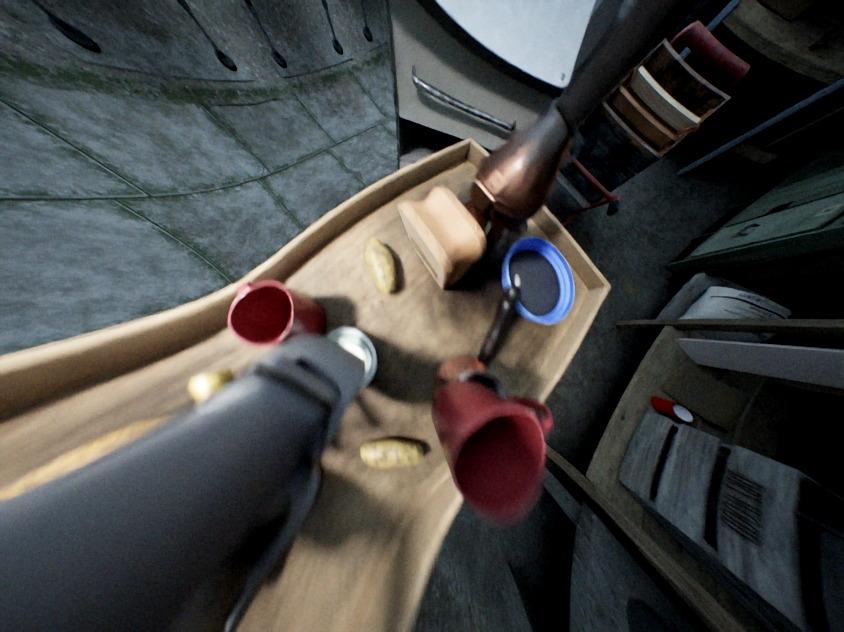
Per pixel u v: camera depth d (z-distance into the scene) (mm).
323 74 1292
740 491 757
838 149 1803
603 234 1543
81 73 1023
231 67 1151
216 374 131
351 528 223
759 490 752
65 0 1074
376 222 308
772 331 967
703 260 1470
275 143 1131
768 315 1271
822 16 1575
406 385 272
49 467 187
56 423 212
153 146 1006
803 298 1390
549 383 266
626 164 962
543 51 347
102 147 974
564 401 1158
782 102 1763
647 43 104
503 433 160
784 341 1284
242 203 1020
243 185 1041
